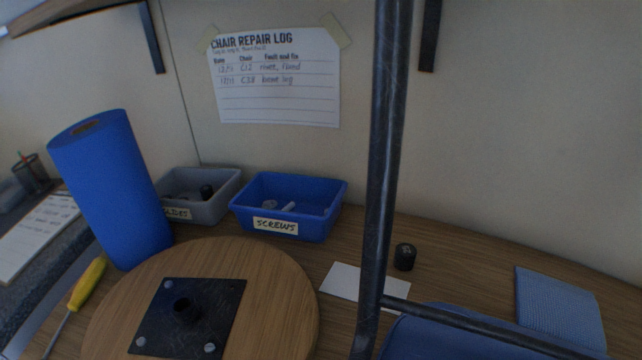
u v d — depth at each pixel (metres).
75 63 0.401
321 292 0.422
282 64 0.366
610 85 0.239
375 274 0.256
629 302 0.407
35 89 0.455
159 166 0.586
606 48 0.210
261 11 0.305
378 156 0.187
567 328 0.370
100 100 0.469
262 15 0.310
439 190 0.463
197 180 0.550
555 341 0.300
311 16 0.301
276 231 0.475
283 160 0.508
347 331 0.388
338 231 0.491
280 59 0.360
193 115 0.470
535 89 0.288
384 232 0.228
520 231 0.463
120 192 0.359
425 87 0.342
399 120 0.169
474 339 0.343
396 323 0.354
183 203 0.469
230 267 0.416
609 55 0.214
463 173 0.425
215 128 0.485
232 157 0.529
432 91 0.344
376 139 0.180
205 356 0.339
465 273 0.437
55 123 0.531
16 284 0.446
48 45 0.367
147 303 0.389
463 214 0.482
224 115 0.458
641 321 0.386
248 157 0.520
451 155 0.410
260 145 0.494
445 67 0.311
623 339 0.369
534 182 0.389
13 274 0.456
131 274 0.421
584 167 0.336
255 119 0.453
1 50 0.373
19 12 0.300
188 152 0.541
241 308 0.377
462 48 0.284
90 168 0.313
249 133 0.479
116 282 0.453
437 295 0.415
